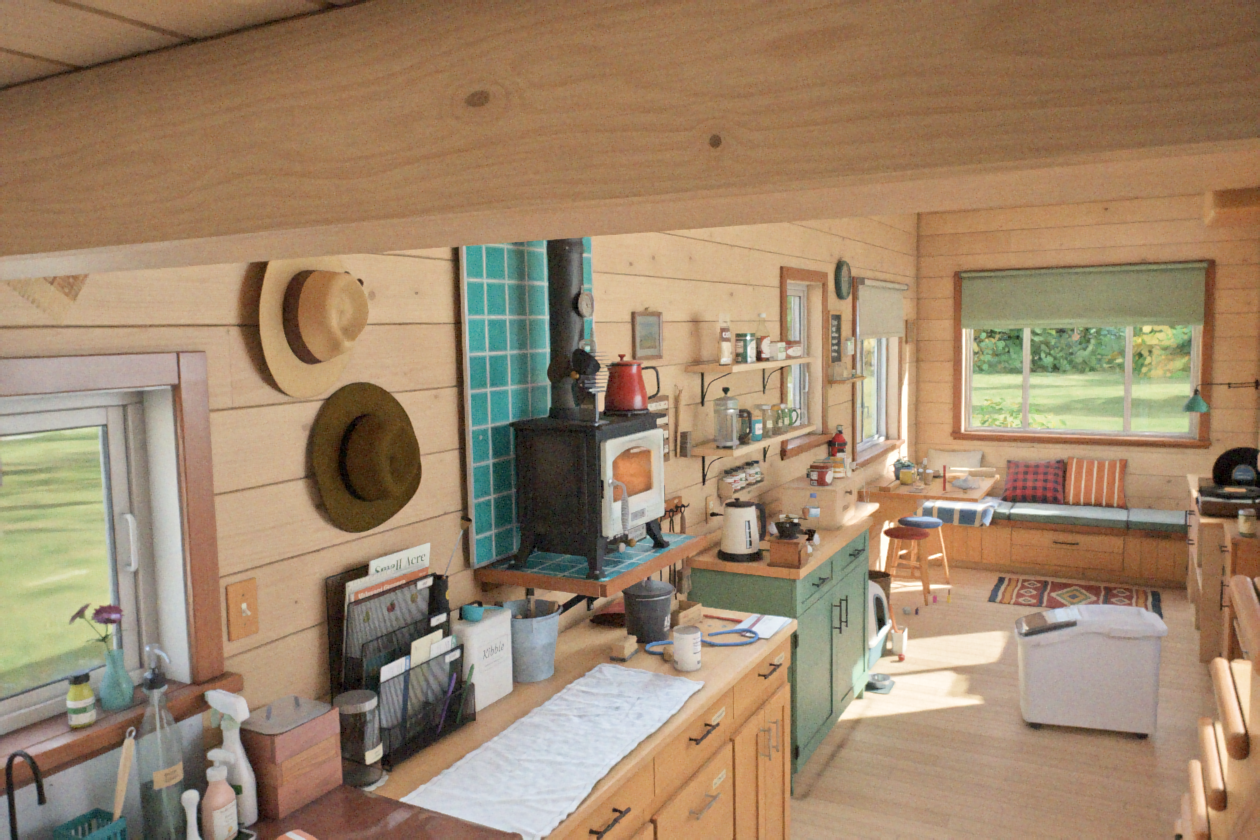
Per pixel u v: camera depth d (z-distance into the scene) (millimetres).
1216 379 6627
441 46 553
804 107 455
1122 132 392
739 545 3714
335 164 601
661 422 3539
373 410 2209
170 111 670
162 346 1746
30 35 640
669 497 3653
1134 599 6132
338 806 1824
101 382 1627
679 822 2320
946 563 6593
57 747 1547
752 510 3738
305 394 2040
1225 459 5215
